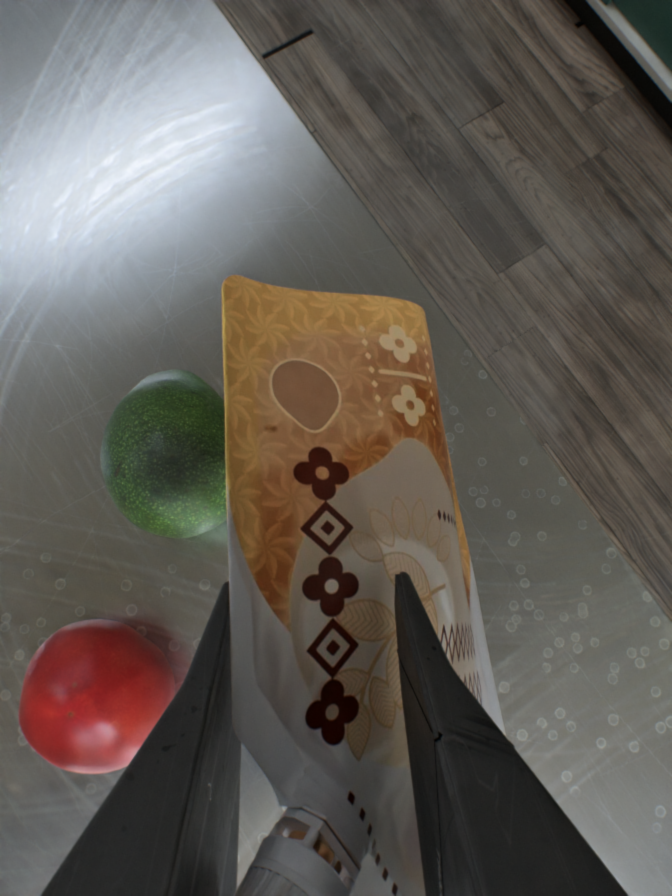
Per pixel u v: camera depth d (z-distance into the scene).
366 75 1.381
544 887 0.090
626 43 1.334
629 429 1.259
